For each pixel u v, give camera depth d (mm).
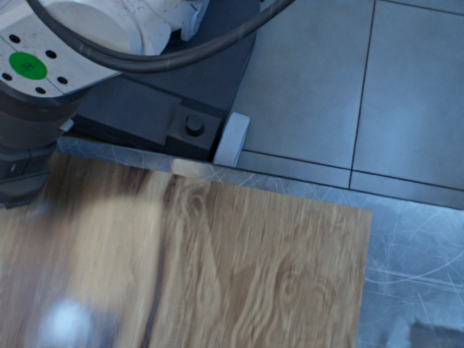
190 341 566
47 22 288
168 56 269
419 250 596
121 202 592
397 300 584
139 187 596
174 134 1321
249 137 1547
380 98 1586
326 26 1624
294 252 588
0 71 347
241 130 1350
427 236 599
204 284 578
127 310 570
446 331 580
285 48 1605
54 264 576
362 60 1607
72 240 582
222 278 580
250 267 583
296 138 1552
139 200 593
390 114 1577
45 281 572
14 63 339
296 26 1620
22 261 575
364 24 1630
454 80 1606
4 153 452
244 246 588
